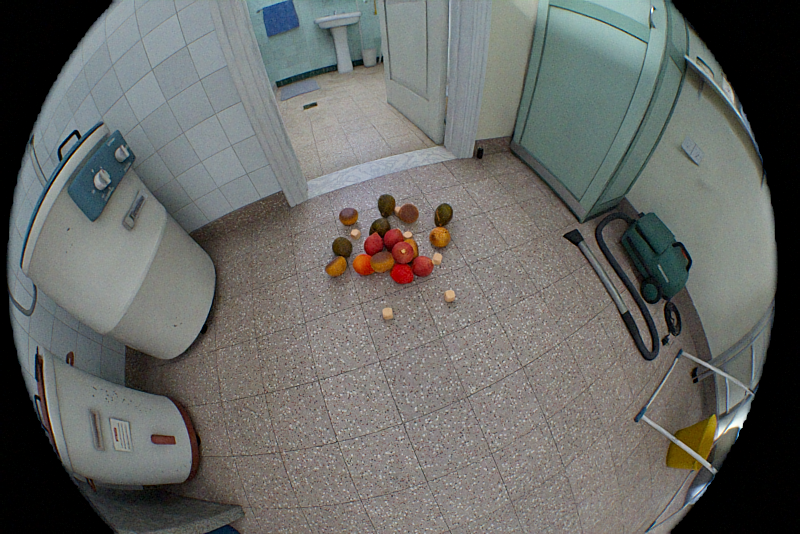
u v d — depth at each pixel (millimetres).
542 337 672
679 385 422
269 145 771
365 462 525
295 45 2004
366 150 1251
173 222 612
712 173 263
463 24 596
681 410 351
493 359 657
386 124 1414
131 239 385
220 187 817
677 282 488
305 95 1986
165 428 396
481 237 891
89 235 239
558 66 601
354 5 1753
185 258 625
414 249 792
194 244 727
